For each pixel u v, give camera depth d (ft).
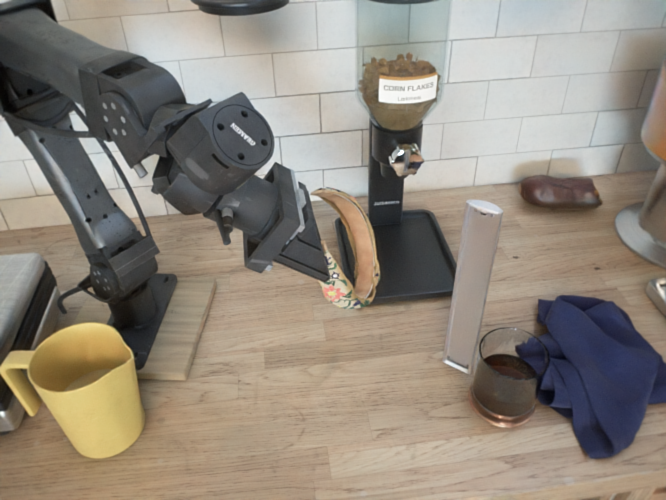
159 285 2.824
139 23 2.781
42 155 2.152
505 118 3.352
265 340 2.617
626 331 2.458
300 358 2.523
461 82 3.178
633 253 3.024
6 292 2.352
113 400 2.000
